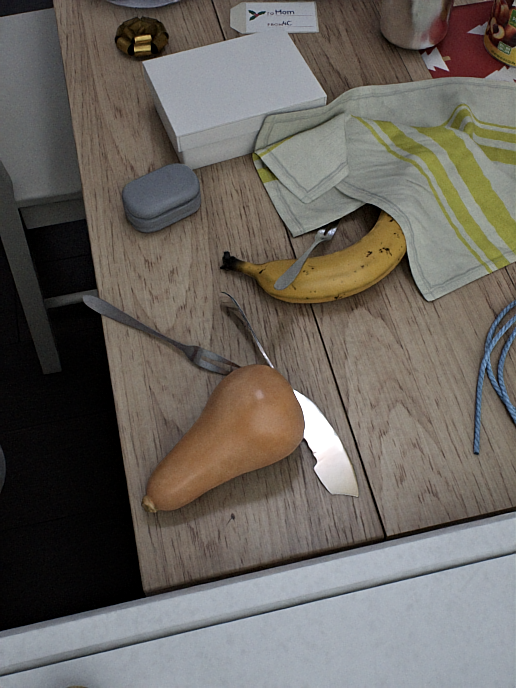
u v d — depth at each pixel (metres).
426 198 0.630
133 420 0.550
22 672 0.417
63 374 1.430
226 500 0.519
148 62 0.678
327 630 0.427
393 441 0.541
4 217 1.072
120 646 0.426
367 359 0.575
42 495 1.308
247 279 0.614
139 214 0.618
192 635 0.426
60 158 1.089
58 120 1.128
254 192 0.661
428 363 0.573
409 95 0.721
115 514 1.291
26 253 1.144
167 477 0.492
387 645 0.423
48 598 1.220
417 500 0.518
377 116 0.707
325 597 0.440
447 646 0.423
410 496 0.520
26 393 1.410
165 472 0.494
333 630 0.427
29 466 1.336
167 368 0.572
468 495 0.520
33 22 1.245
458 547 0.451
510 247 0.628
